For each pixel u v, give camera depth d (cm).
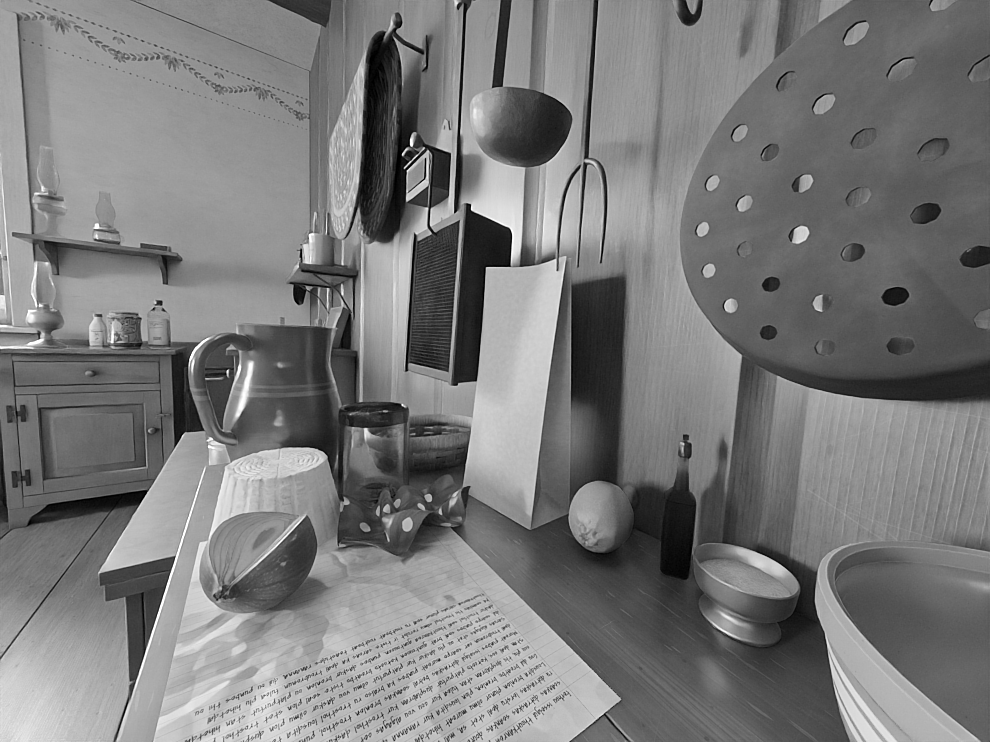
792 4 28.1
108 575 49.7
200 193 215.8
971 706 17.5
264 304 239.0
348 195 98.7
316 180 221.4
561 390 40.2
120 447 177.8
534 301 40.6
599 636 24.7
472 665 22.1
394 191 103.9
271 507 31.3
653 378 37.8
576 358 46.7
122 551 53.9
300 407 42.9
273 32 209.7
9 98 172.9
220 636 23.3
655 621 26.3
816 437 27.0
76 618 114.7
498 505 41.6
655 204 37.4
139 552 53.8
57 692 91.8
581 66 45.4
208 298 222.7
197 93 210.7
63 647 104.4
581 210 34.8
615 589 29.5
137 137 199.0
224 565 23.5
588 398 45.1
